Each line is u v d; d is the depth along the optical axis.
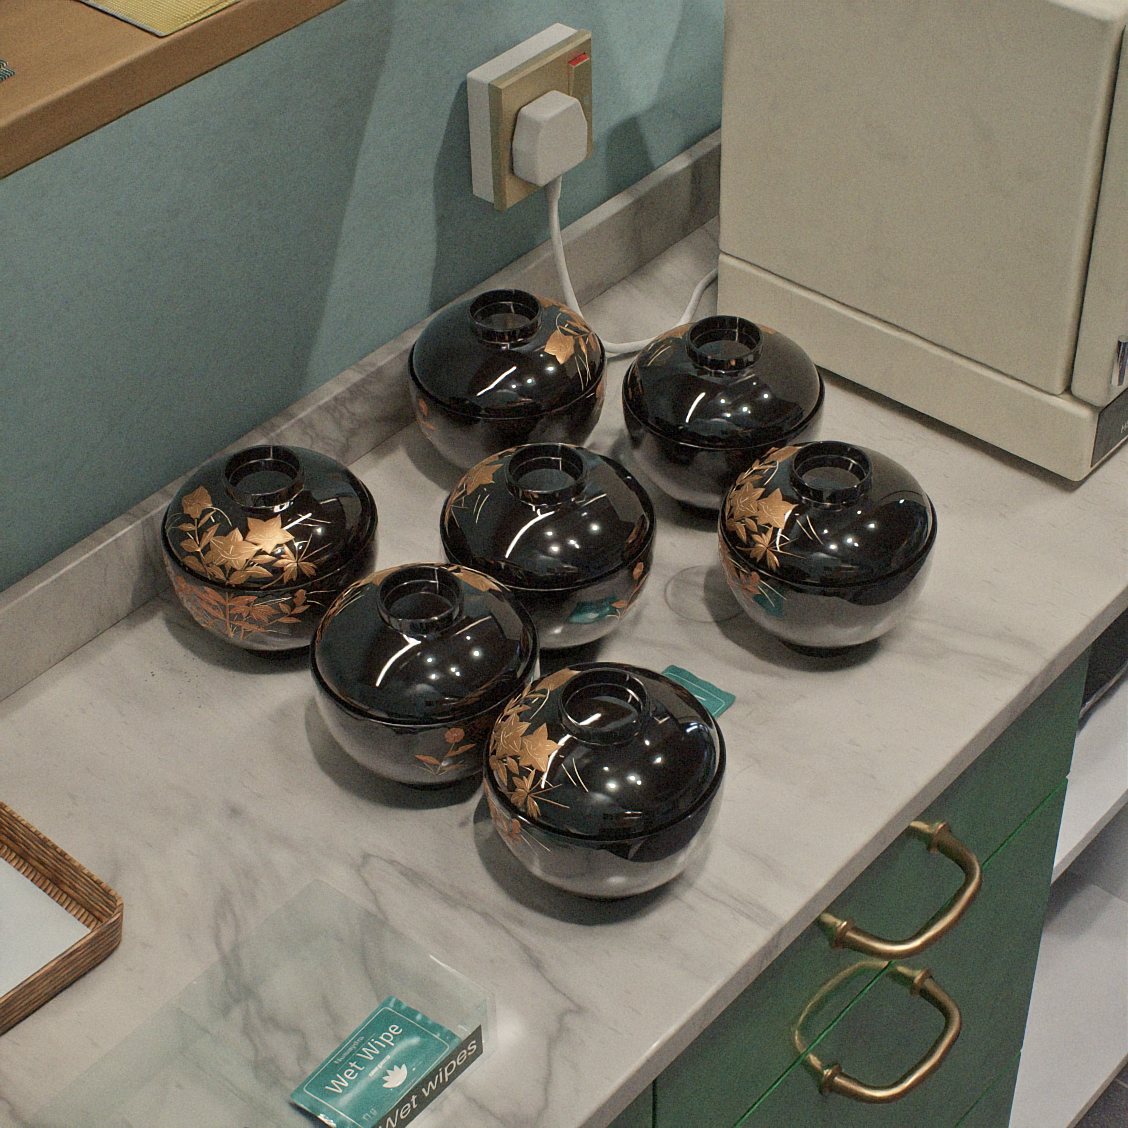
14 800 1.249
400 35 1.359
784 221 1.463
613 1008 1.133
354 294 1.427
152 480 1.355
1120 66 1.240
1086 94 1.261
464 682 1.172
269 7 0.960
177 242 1.288
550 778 1.114
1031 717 1.399
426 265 1.470
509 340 1.374
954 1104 1.616
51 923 1.173
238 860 1.212
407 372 1.409
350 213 1.392
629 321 1.580
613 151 1.577
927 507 1.277
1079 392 1.375
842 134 1.393
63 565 1.304
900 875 1.339
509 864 1.206
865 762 1.257
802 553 1.244
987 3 1.274
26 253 1.205
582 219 1.568
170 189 1.267
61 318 1.244
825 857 1.205
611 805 1.105
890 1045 1.454
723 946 1.161
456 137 1.440
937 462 1.455
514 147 1.426
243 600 1.256
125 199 1.244
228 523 1.258
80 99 0.902
